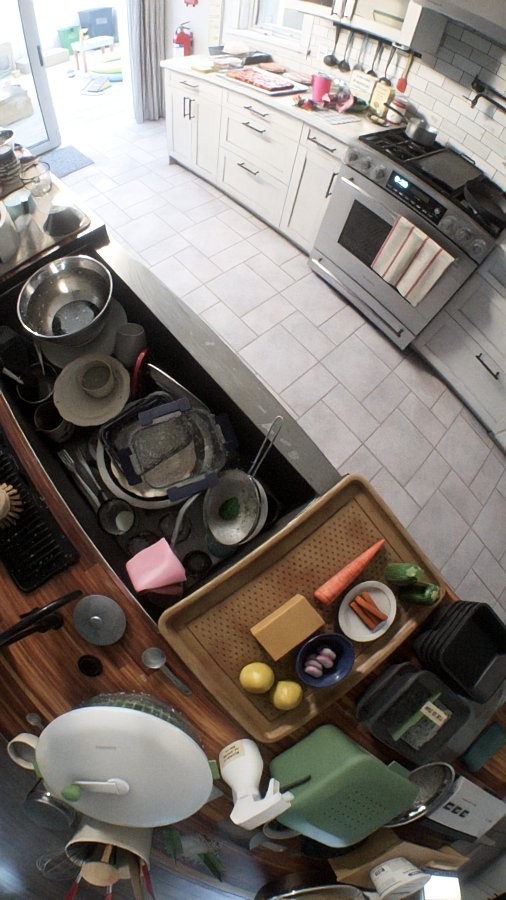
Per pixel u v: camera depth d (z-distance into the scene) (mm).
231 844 279
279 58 1689
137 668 478
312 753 357
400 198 1260
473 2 494
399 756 381
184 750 308
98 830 219
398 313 1661
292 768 342
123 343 873
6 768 802
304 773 314
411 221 1281
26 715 406
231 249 2122
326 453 1605
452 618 452
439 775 299
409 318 1618
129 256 900
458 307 1394
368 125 1355
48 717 412
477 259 1133
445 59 994
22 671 449
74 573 543
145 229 2173
